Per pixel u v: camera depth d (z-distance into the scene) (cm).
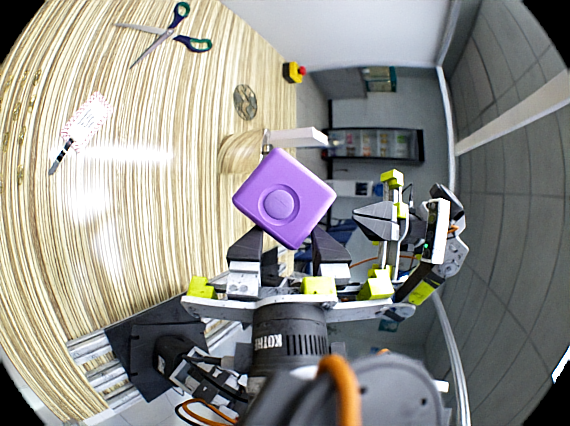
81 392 11.6
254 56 51.1
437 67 49.7
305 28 47.5
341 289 15.9
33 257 11.5
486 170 196.0
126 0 13.4
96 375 15.4
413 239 28.1
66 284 16.3
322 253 16.3
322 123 385.0
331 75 302.7
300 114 284.2
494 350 99.8
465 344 173.0
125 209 26.5
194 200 40.1
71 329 15.2
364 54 58.5
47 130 12.1
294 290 14.8
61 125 14.1
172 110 32.0
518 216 116.9
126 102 23.2
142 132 27.4
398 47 48.6
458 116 278.6
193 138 37.9
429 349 309.2
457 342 200.3
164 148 32.1
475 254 222.6
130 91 23.2
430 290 32.3
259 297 14.1
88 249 20.5
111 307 23.1
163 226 33.6
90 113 17.9
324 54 62.8
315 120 345.9
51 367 8.5
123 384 20.7
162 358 24.5
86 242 20.2
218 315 14.4
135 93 24.2
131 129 25.4
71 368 12.3
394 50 51.1
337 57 63.8
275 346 10.4
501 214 154.2
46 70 7.9
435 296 58.9
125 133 24.6
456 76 236.3
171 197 34.9
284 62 68.1
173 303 31.7
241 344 11.4
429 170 341.5
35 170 11.5
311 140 50.3
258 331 11.9
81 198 19.3
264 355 10.2
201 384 19.9
